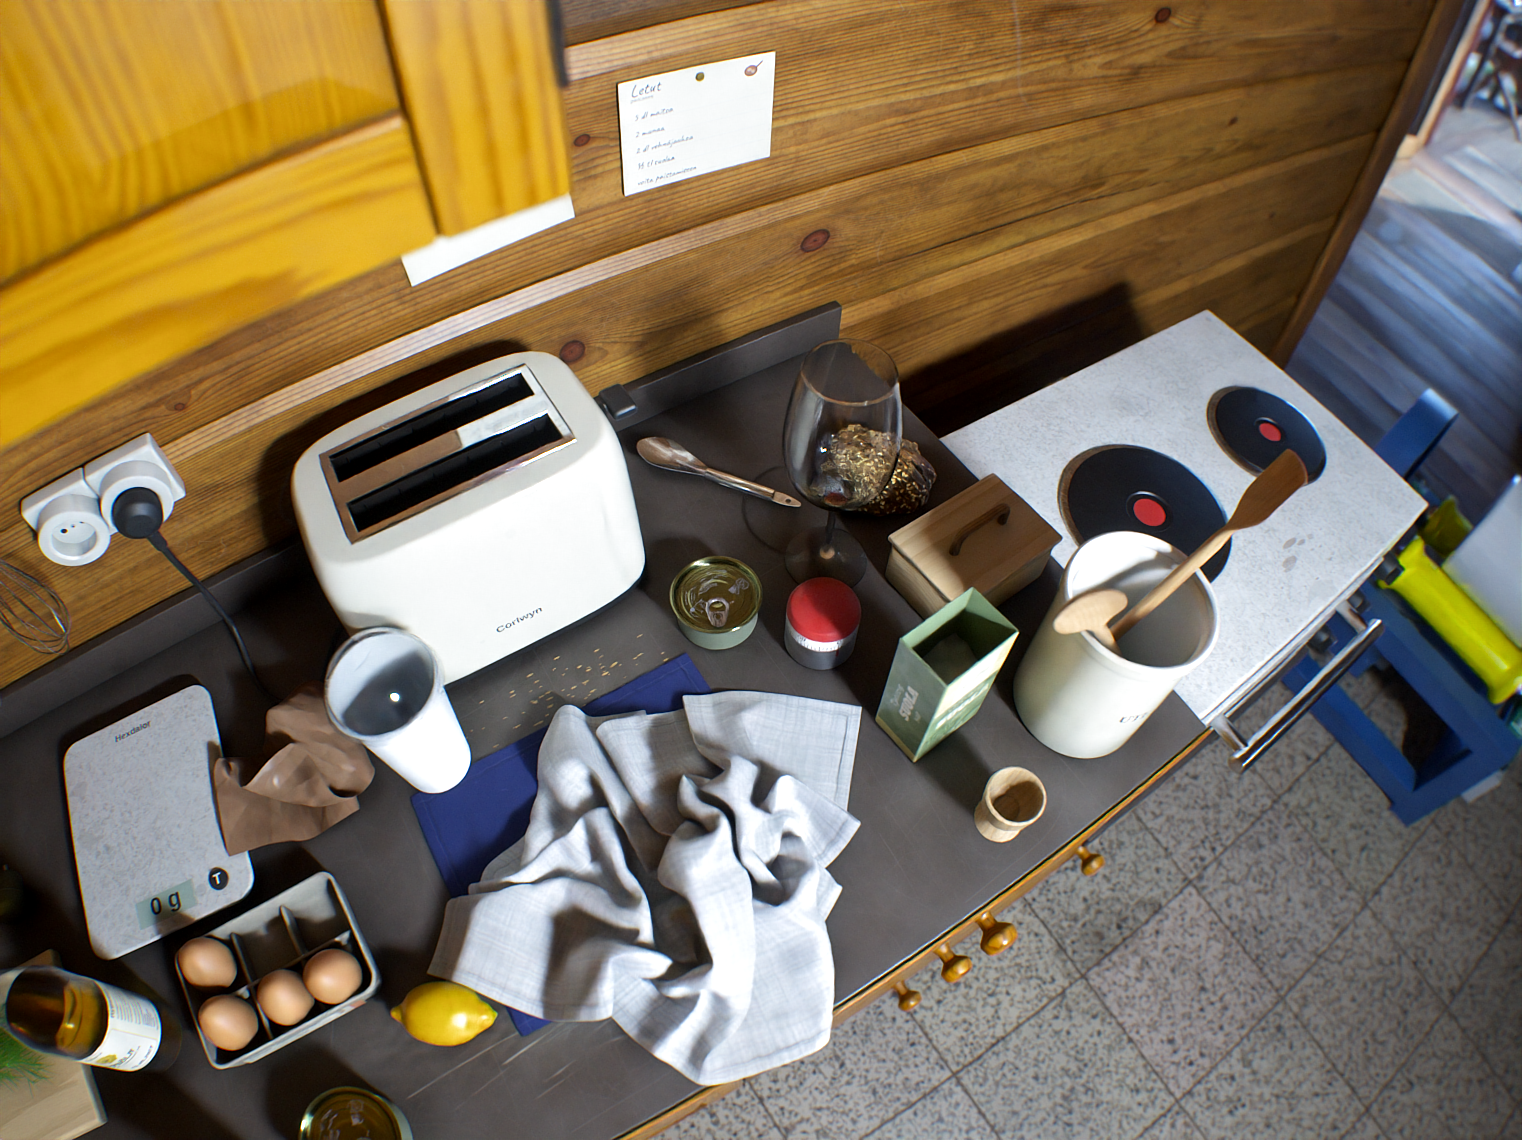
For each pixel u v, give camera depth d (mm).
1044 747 723
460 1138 540
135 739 692
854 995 610
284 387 682
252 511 740
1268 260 1587
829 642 723
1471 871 1488
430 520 614
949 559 757
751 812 618
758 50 682
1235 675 769
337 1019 584
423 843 670
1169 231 1280
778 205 838
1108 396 982
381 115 274
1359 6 1077
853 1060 1362
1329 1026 1339
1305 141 1309
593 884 631
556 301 772
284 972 561
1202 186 1249
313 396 695
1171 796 1629
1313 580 832
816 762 715
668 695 750
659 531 852
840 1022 1151
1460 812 1568
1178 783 1645
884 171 880
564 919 627
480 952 597
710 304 882
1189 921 1481
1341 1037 1324
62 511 571
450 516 617
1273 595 821
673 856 597
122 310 260
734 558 834
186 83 222
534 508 644
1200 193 1253
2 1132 479
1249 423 953
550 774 676
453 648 704
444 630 681
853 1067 1355
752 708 732
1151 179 1141
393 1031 582
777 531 853
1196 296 1513
